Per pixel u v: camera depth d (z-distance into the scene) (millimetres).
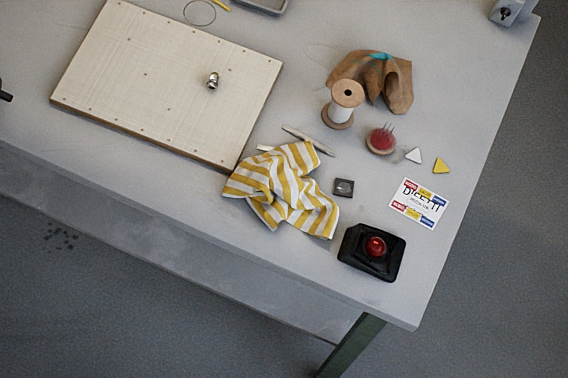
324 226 2256
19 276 3019
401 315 2228
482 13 2602
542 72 3611
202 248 2909
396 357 3090
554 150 3482
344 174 2350
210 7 2485
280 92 2415
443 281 3218
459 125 2451
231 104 2360
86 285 3040
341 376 3040
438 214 2342
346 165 2361
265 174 2221
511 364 3134
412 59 2510
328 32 2506
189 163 2304
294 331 3078
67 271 3049
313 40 2489
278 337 3063
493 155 3437
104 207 2916
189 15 2467
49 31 2392
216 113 2345
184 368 2980
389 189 2351
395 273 2258
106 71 2348
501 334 3171
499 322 3187
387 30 2534
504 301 3220
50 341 2952
